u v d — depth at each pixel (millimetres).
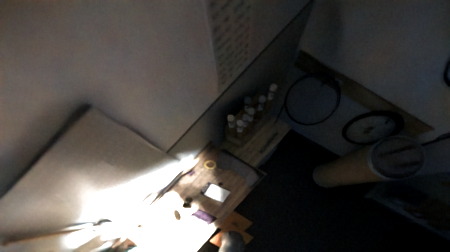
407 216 1975
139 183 727
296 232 2062
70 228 586
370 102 1137
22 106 281
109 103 390
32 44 243
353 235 2106
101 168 499
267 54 811
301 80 1257
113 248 1029
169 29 376
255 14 552
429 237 2168
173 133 675
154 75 428
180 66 470
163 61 420
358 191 2100
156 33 361
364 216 2110
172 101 543
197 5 386
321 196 2073
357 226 2107
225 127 1020
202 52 495
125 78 378
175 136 702
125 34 320
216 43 503
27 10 220
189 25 405
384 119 1224
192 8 382
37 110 300
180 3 355
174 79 486
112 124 423
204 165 1096
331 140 1784
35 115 303
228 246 880
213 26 452
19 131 301
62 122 344
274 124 1239
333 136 1703
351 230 2103
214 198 1099
